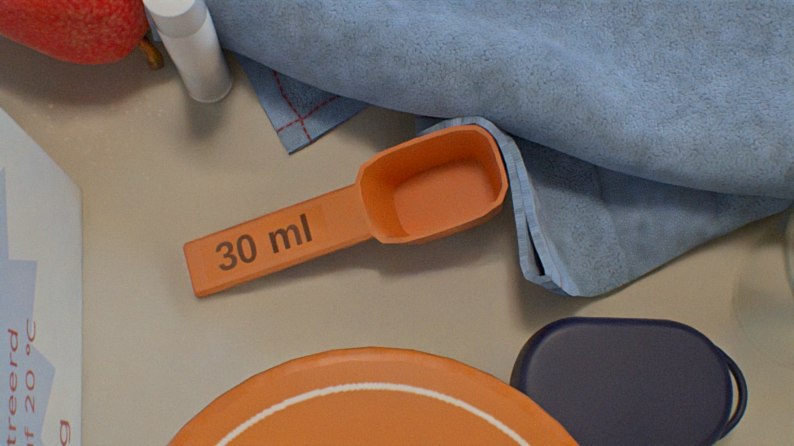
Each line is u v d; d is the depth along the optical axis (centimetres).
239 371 34.7
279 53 33.7
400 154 34.1
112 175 36.1
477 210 35.1
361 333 35.0
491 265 35.6
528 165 35.6
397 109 34.2
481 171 35.3
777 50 33.4
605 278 34.9
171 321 35.1
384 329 35.1
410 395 23.0
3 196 28.1
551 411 31.4
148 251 35.6
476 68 32.2
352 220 33.9
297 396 23.0
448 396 23.0
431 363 23.2
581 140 32.9
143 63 37.0
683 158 32.6
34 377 29.9
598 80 32.7
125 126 36.5
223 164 36.2
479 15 33.6
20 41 33.8
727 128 32.6
